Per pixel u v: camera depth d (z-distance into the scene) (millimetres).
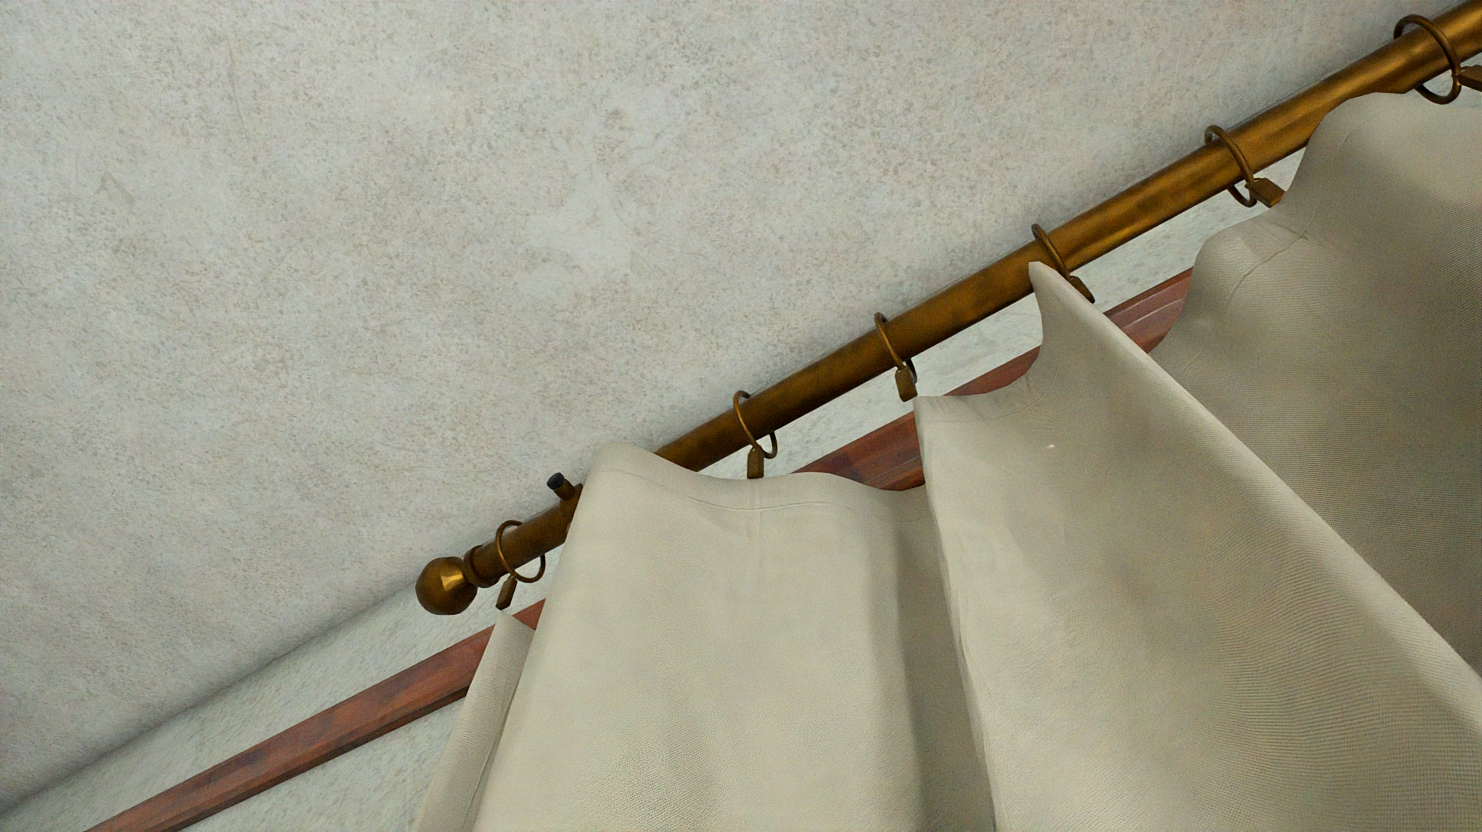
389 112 706
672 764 303
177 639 1086
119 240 774
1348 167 320
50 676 1138
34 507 963
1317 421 323
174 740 1106
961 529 338
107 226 766
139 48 678
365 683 891
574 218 756
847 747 320
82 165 734
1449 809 158
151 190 747
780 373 841
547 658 326
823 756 318
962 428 401
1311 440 322
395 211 755
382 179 738
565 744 292
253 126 714
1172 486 272
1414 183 279
